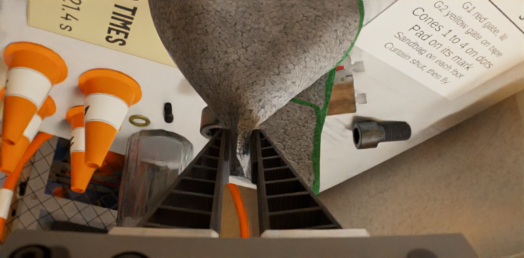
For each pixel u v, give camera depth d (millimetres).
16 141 327
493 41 331
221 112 180
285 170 144
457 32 324
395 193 531
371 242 81
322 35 187
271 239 81
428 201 482
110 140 371
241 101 169
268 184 132
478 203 424
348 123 455
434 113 435
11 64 343
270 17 189
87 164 361
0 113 448
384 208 540
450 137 481
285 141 200
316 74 189
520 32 319
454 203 450
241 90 170
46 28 317
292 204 126
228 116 178
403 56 353
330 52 189
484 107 422
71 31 321
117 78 382
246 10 187
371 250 78
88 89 379
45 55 352
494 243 393
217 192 125
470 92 399
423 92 402
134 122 457
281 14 190
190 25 182
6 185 546
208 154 161
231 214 909
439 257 76
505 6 296
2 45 346
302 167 192
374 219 549
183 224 115
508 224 386
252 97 169
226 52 177
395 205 525
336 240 81
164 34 199
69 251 72
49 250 71
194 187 133
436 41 335
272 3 193
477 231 414
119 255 74
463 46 338
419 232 480
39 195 749
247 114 169
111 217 815
